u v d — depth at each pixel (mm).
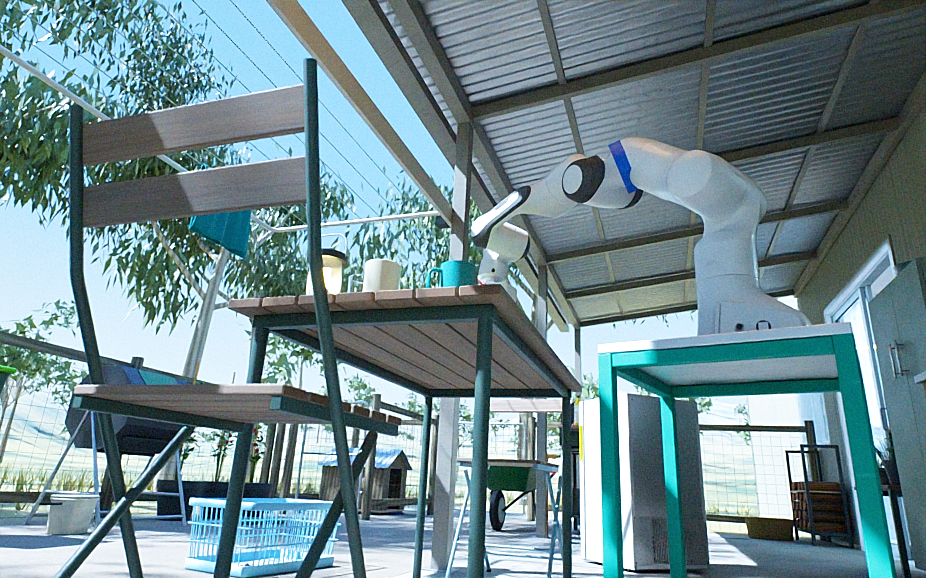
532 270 5562
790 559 3929
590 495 3237
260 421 1073
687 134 3821
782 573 3138
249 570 2188
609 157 1370
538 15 2796
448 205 3123
